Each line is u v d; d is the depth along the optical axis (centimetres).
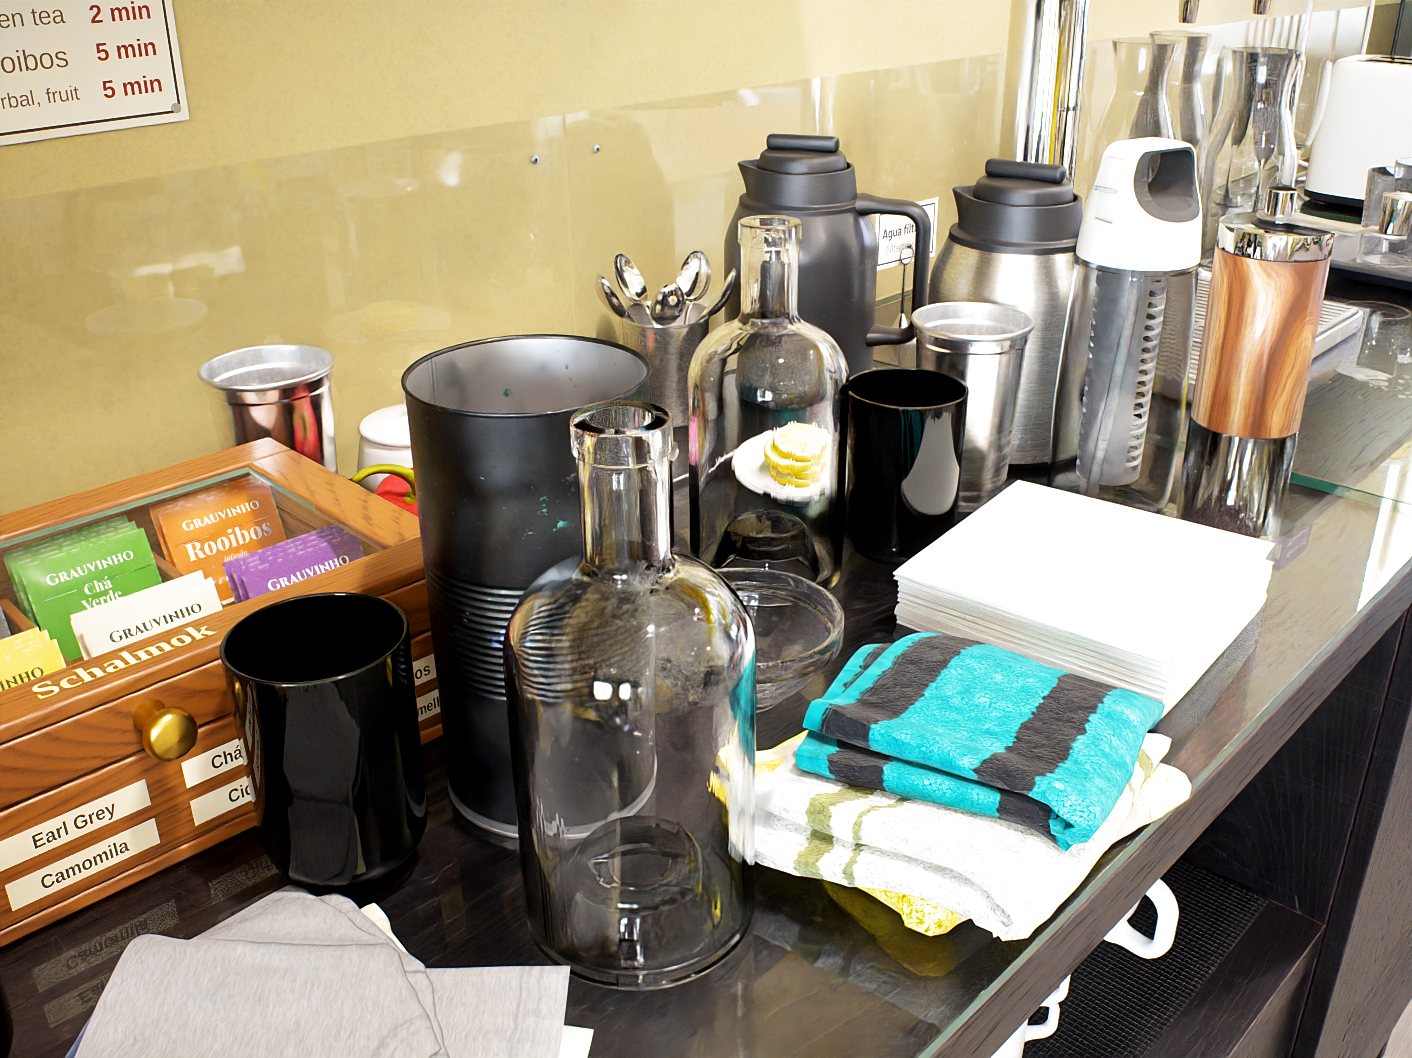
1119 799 56.1
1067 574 72.8
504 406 59.4
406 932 53.9
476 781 57.7
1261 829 104.5
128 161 77.0
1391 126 169.5
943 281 93.1
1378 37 224.2
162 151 78.4
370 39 86.3
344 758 50.9
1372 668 93.9
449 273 96.5
